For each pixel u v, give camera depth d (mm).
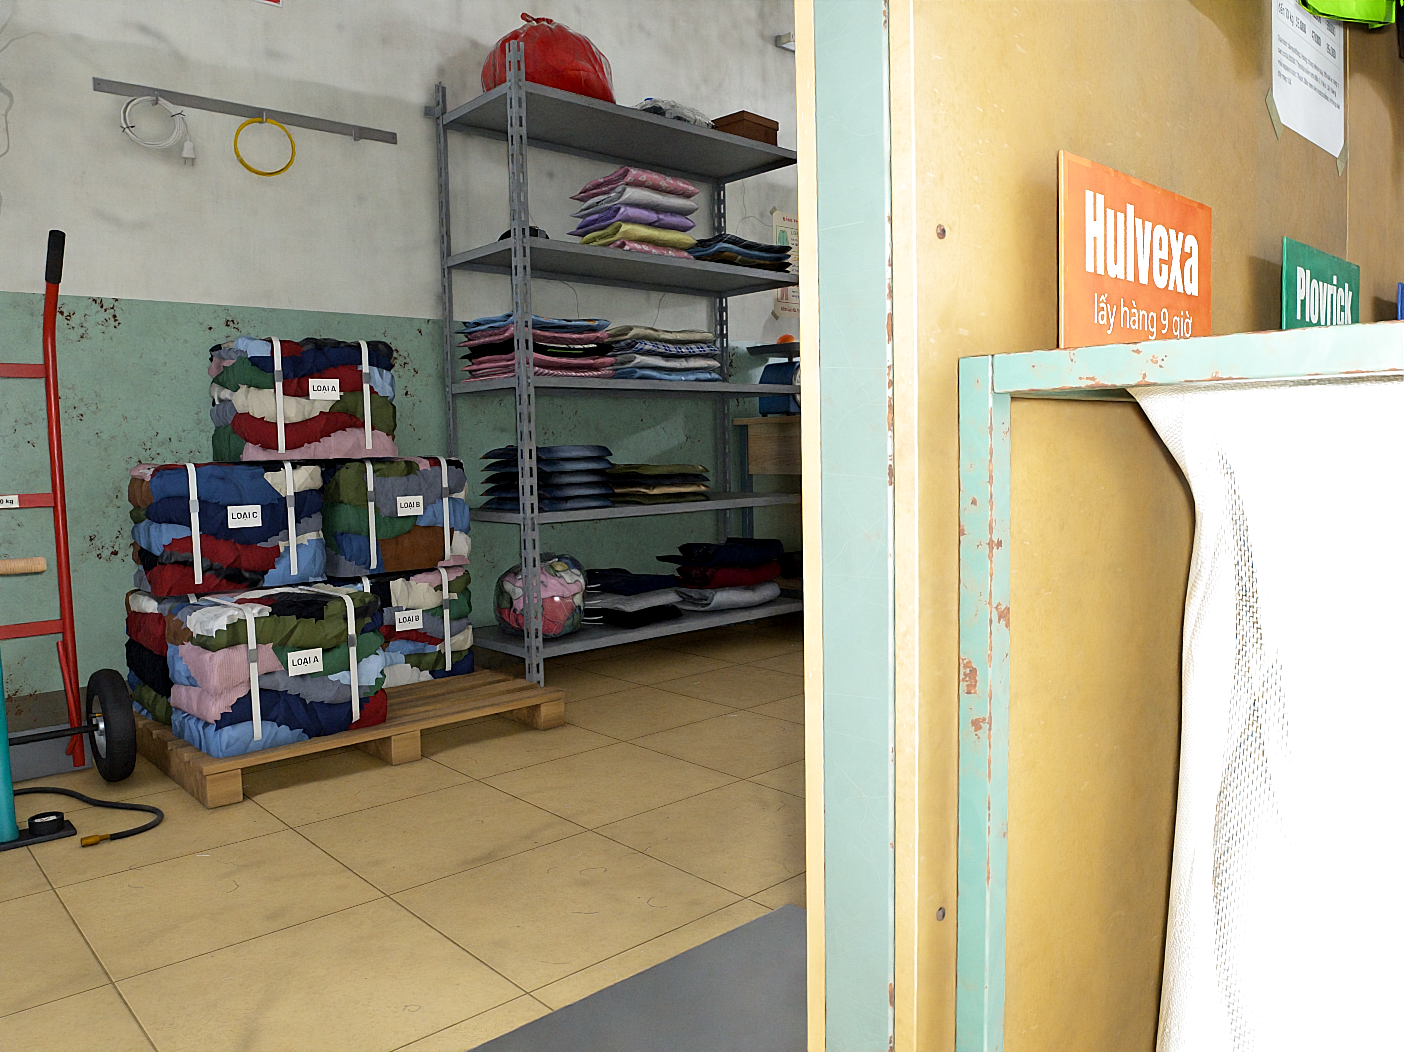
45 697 2423
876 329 539
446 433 3123
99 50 2431
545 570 3029
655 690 2928
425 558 2713
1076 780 665
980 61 553
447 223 3073
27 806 2021
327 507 2587
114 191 2473
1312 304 871
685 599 3521
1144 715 732
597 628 3163
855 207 543
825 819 590
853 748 571
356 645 2238
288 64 2743
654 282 3593
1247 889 530
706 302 3823
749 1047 1026
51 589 2423
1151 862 754
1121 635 700
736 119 3393
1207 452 558
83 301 2440
